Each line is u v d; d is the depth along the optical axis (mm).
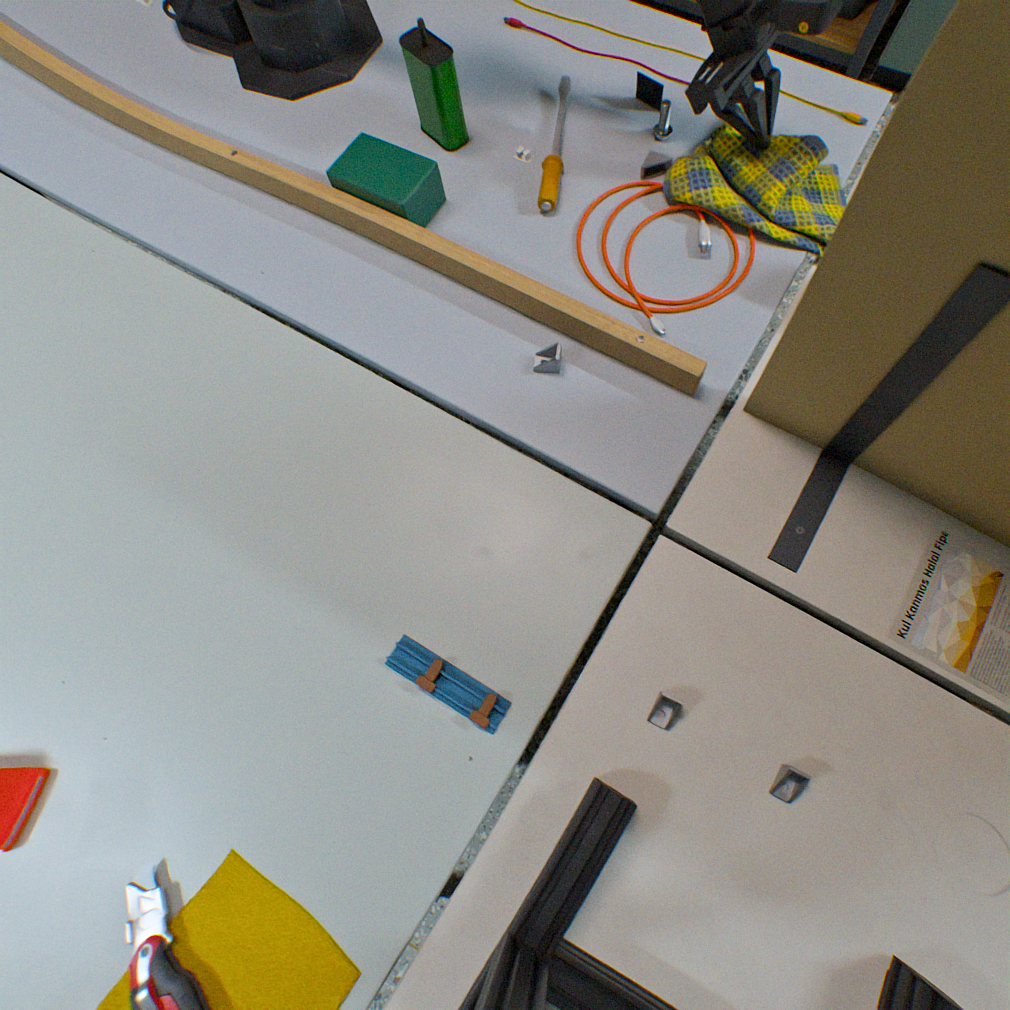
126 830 583
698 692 610
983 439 525
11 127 868
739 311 709
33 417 728
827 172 758
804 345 556
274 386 717
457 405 696
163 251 790
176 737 607
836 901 547
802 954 536
